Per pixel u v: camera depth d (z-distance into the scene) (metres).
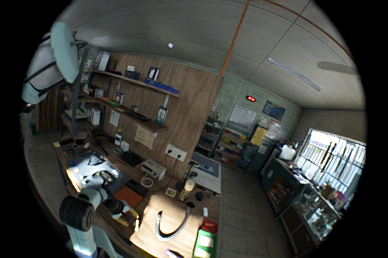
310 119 2.141
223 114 3.260
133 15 1.344
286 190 1.849
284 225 1.189
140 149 1.009
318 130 1.766
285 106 2.720
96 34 2.261
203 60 2.827
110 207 0.303
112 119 1.065
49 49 0.055
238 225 1.262
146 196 0.631
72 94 0.791
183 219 0.564
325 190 0.837
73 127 0.752
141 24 1.663
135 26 1.765
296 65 1.202
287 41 0.897
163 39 2.222
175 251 0.355
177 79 0.823
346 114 0.976
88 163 0.592
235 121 3.181
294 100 2.443
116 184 0.603
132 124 0.996
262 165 3.068
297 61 1.108
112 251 0.212
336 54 0.476
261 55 1.510
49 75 0.075
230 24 1.128
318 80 1.108
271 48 1.209
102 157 0.755
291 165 1.893
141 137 0.981
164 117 0.841
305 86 1.529
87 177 0.519
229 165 3.053
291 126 2.732
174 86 0.836
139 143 1.002
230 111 3.184
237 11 0.850
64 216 0.091
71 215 0.102
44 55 0.052
